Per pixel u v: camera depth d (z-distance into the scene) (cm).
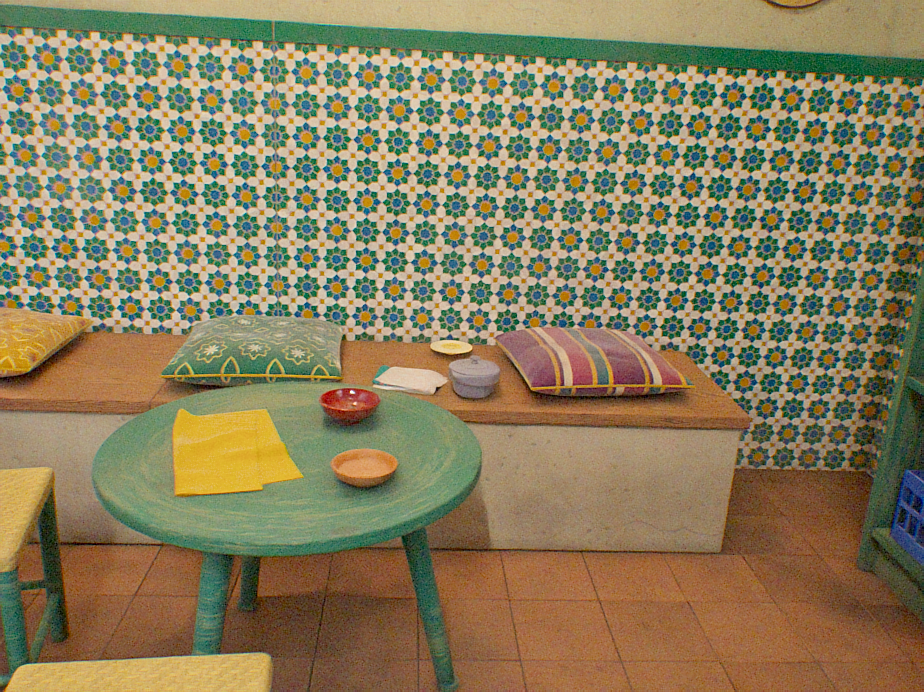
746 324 235.2
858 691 155.4
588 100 213.9
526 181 219.3
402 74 209.3
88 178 212.7
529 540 196.8
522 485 192.2
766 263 230.0
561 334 209.2
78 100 206.8
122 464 124.7
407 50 207.6
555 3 207.2
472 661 157.9
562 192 220.8
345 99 210.4
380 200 218.7
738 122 217.7
